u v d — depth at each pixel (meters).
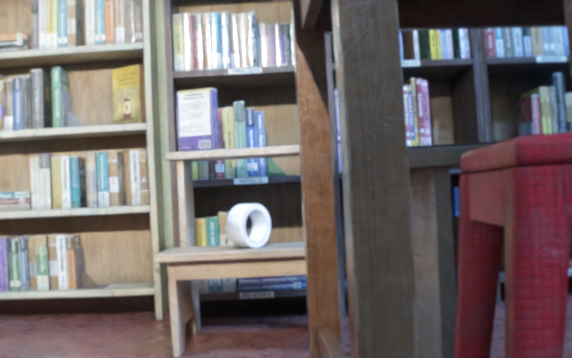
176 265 1.721
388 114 0.589
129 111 2.369
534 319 0.606
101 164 2.304
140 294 2.262
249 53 2.203
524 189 0.620
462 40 2.196
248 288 2.164
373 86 0.590
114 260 2.436
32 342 1.929
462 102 2.326
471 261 0.876
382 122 0.589
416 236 1.088
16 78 2.318
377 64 0.591
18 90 2.316
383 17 0.593
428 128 2.191
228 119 2.197
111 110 2.463
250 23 2.207
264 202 2.445
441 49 2.202
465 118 2.302
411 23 1.207
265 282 2.162
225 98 2.464
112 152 2.307
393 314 0.580
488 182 0.755
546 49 2.198
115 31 2.323
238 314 2.290
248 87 2.466
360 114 0.589
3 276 2.274
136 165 2.304
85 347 1.850
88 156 2.295
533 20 1.208
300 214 2.443
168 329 2.077
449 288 0.966
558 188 0.617
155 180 2.284
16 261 2.288
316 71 1.185
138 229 2.441
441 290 0.966
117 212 2.276
